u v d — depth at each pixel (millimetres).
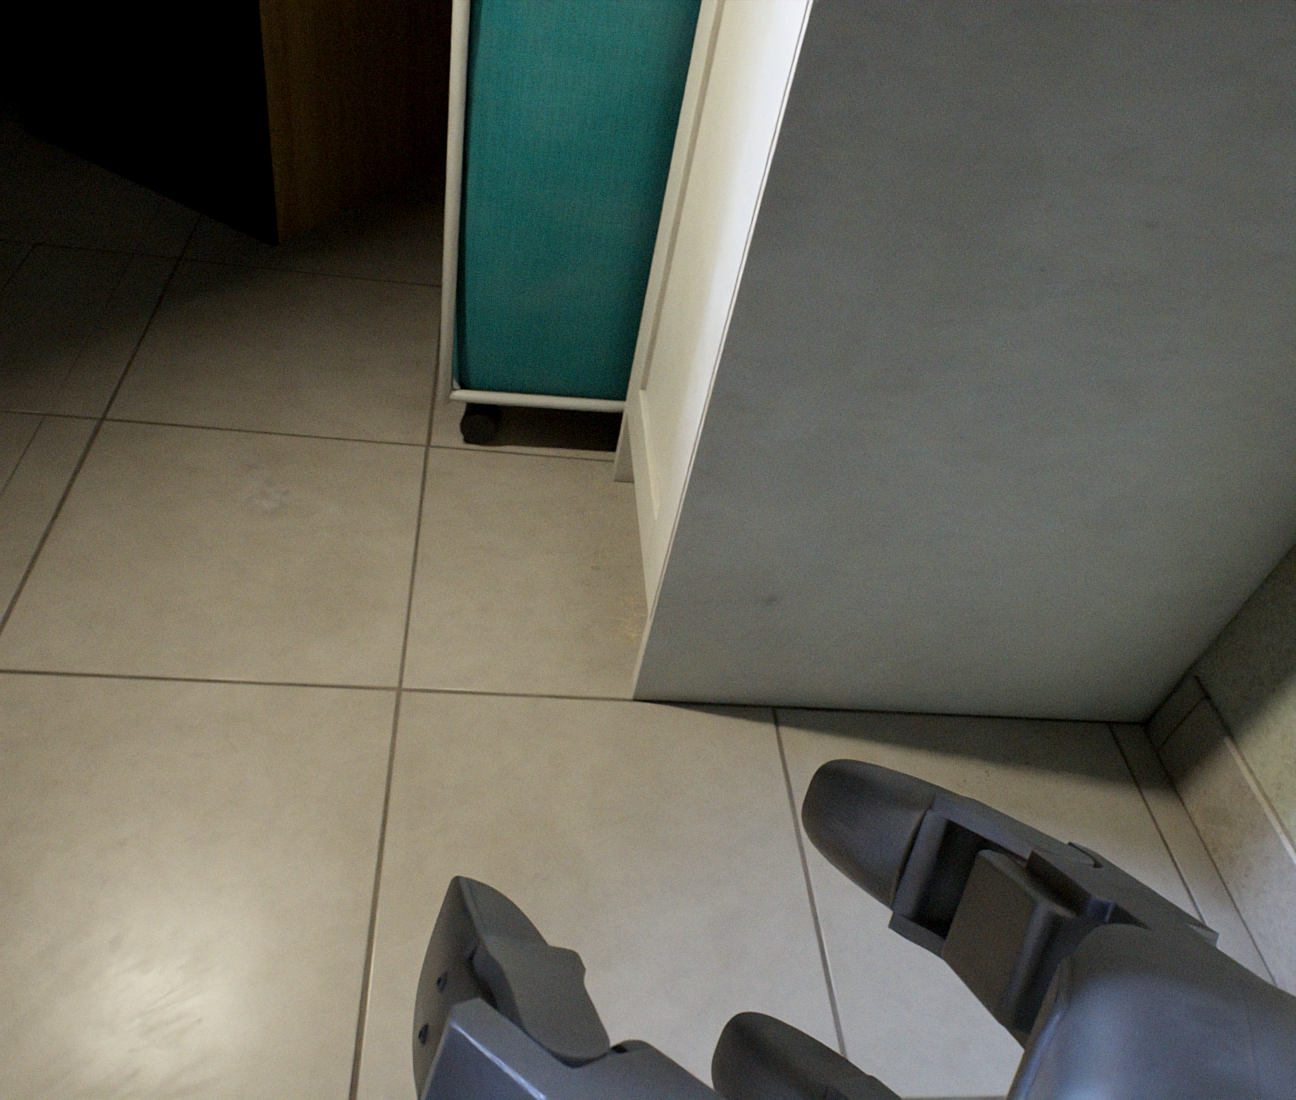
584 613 1191
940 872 187
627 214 1159
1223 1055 101
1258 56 677
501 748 1042
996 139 704
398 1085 805
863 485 918
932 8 643
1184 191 740
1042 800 1104
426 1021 140
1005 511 952
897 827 190
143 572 1131
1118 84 684
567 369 1302
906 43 657
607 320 1255
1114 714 1192
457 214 1133
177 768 969
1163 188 738
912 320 801
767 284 771
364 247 1694
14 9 1634
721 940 933
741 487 910
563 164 1112
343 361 1464
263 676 1059
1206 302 807
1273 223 763
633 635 1179
